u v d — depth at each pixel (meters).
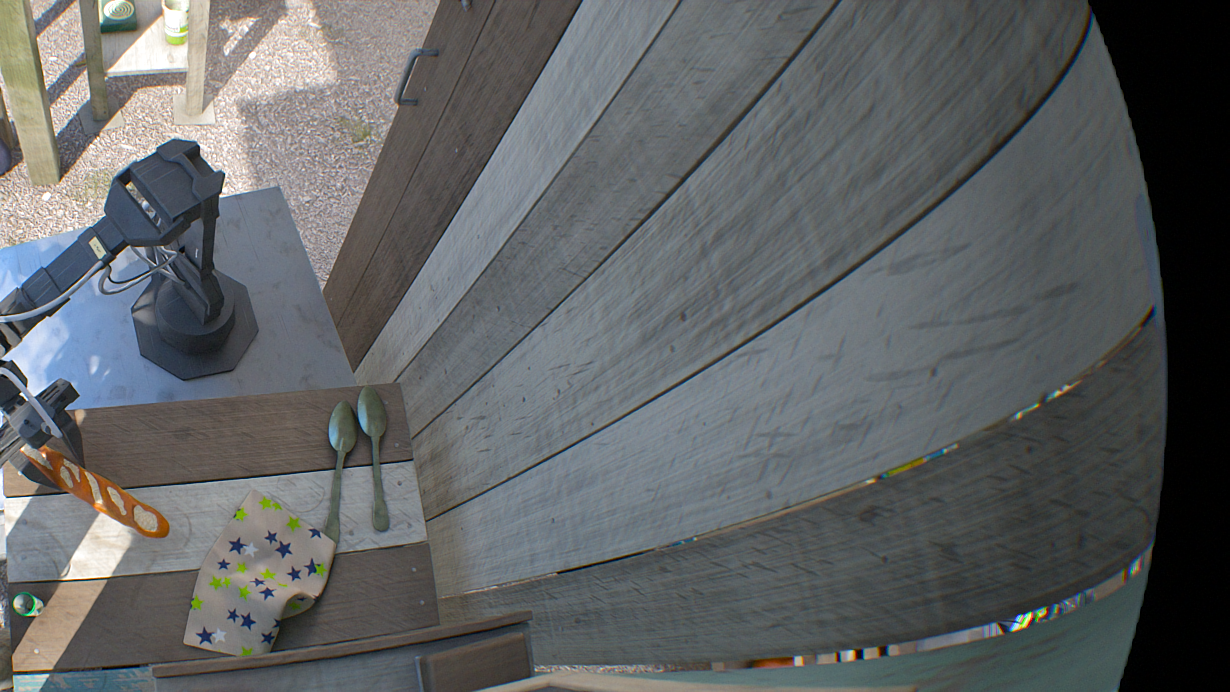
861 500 0.330
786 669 0.373
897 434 0.298
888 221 0.290
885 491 0.308
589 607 0.694
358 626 0.935
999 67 0.161
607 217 0.624
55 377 1.175
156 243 0.801
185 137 2.229
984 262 0.212
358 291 1.506
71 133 2.220
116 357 1.192
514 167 0.797
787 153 0.375
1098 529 0.108
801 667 0.359
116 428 1.021
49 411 0.800
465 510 1.036
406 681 0.589
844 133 0.314
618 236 0.610
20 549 0.955
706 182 0.472
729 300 0.465
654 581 0.578
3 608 1.714
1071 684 0.071
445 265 1.043
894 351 0.298
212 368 1.182
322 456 1.018
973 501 0.227
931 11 0.203
